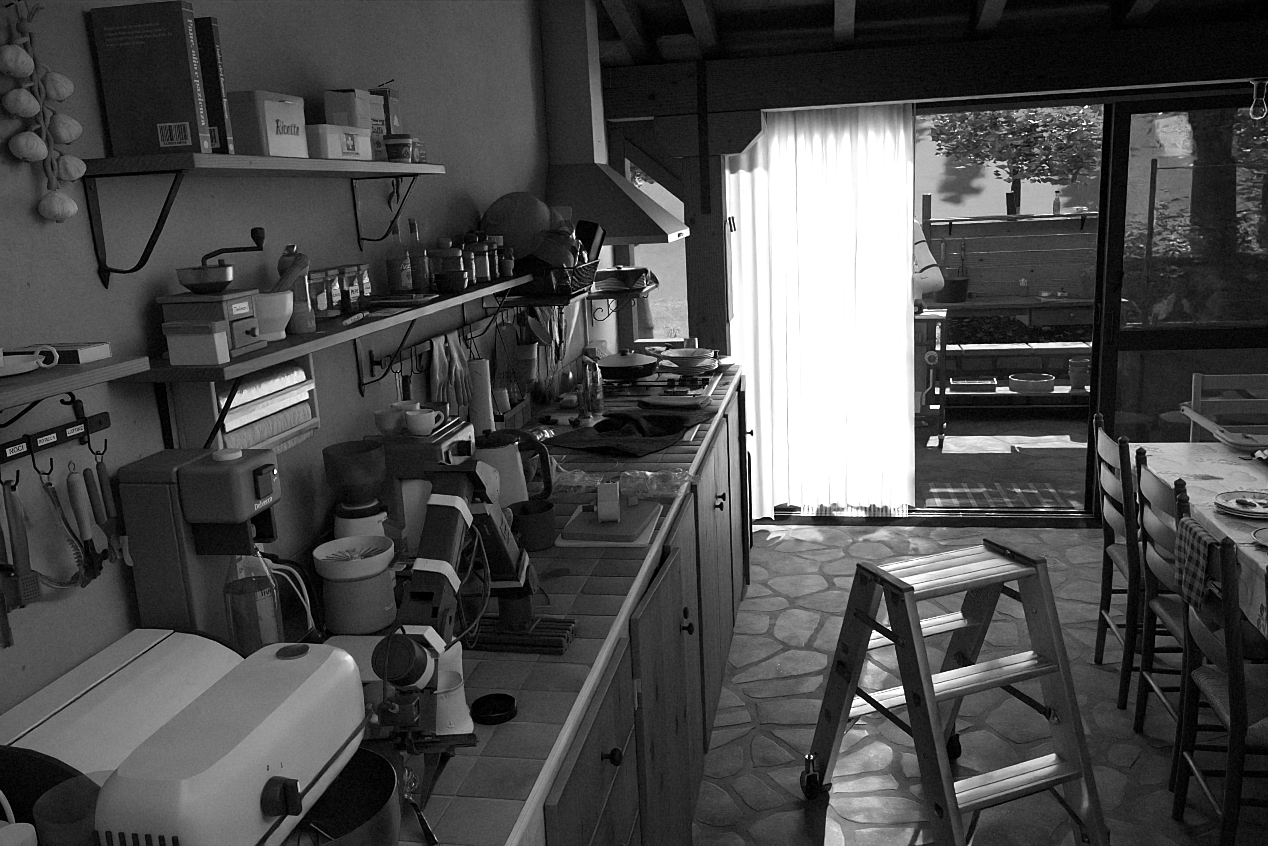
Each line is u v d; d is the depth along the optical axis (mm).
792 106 4515
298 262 1807
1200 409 3933
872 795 2924
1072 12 4429
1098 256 4969
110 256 1586
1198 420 3783
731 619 3901
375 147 2277
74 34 1514
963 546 4854
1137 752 3069
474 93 3222
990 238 7370
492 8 3399
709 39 4354
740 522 4314
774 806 2892
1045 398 7633
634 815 1980
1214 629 2840
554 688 1689
